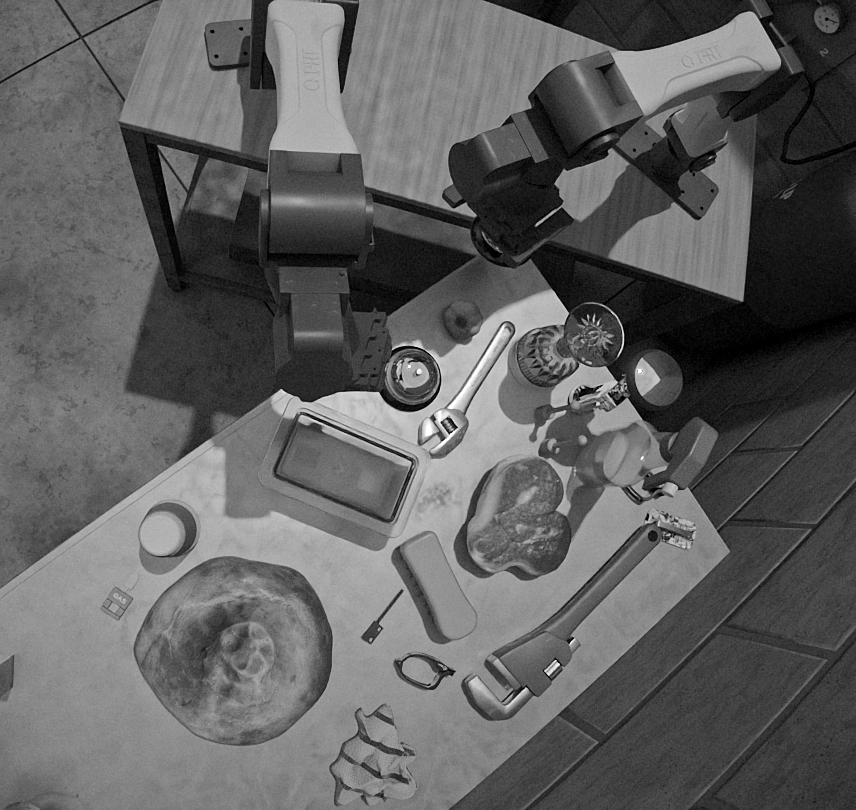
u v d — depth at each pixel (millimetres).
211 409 1735
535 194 736
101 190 1730
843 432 1126
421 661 910
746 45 654
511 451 974
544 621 956
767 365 1710
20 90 1705
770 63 659
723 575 992
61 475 1630
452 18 1071
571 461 993
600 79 614
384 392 933
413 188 1020
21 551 1586
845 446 1080
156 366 1715
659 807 666
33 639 800
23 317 1649
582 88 610
